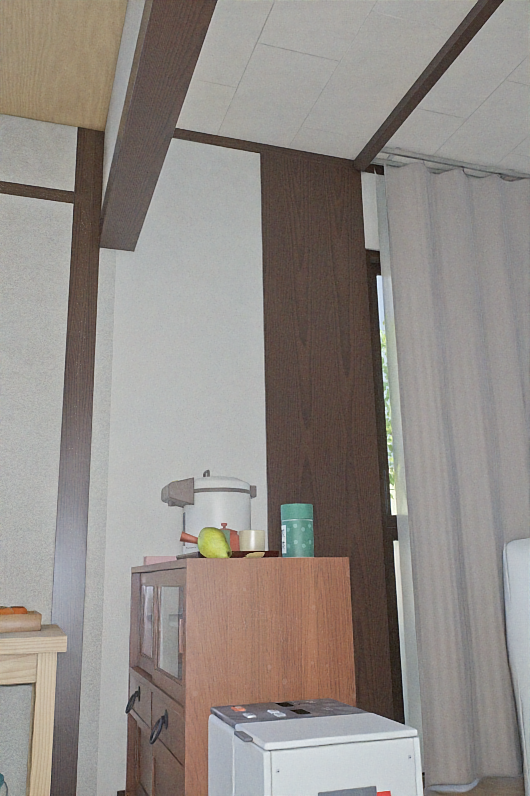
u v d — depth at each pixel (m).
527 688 1.679
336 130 2.796
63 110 2.541
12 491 2.253
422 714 2.325
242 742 1.171
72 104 2.510
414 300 2.766
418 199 2.884
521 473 2.708
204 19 1.522
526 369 2.888
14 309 2.397
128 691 2.168
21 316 2.399
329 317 2.764
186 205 2.700
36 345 2.391
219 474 2.481
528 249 3.000
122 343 2.487
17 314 2.396
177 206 2.687
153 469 2.413
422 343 2.715
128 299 2.534
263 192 2.809
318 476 2.585
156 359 2.512
